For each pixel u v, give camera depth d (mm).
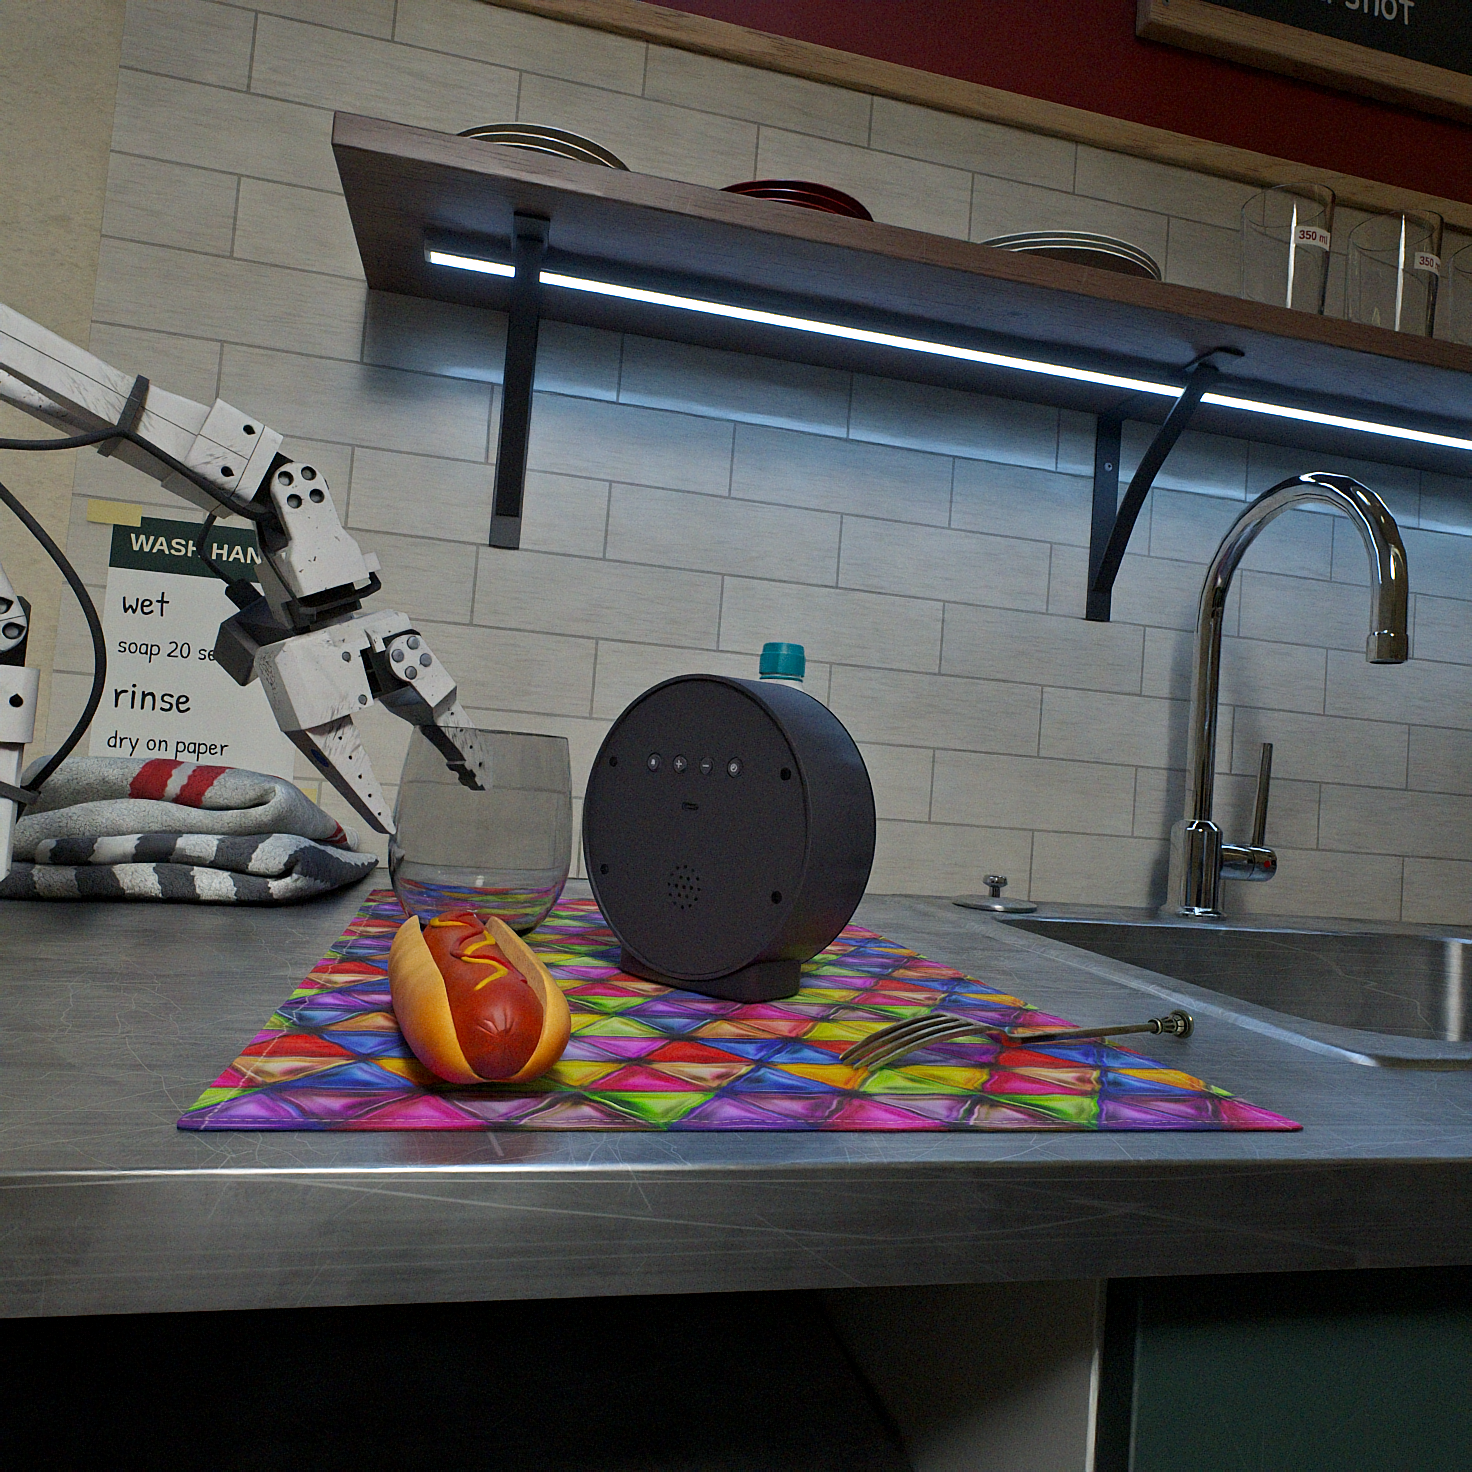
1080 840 948
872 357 873
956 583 927
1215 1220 276
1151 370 855
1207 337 789
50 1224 214
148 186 786
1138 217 981
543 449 848
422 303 829
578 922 603
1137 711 965
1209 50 991
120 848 553
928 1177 258
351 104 821
